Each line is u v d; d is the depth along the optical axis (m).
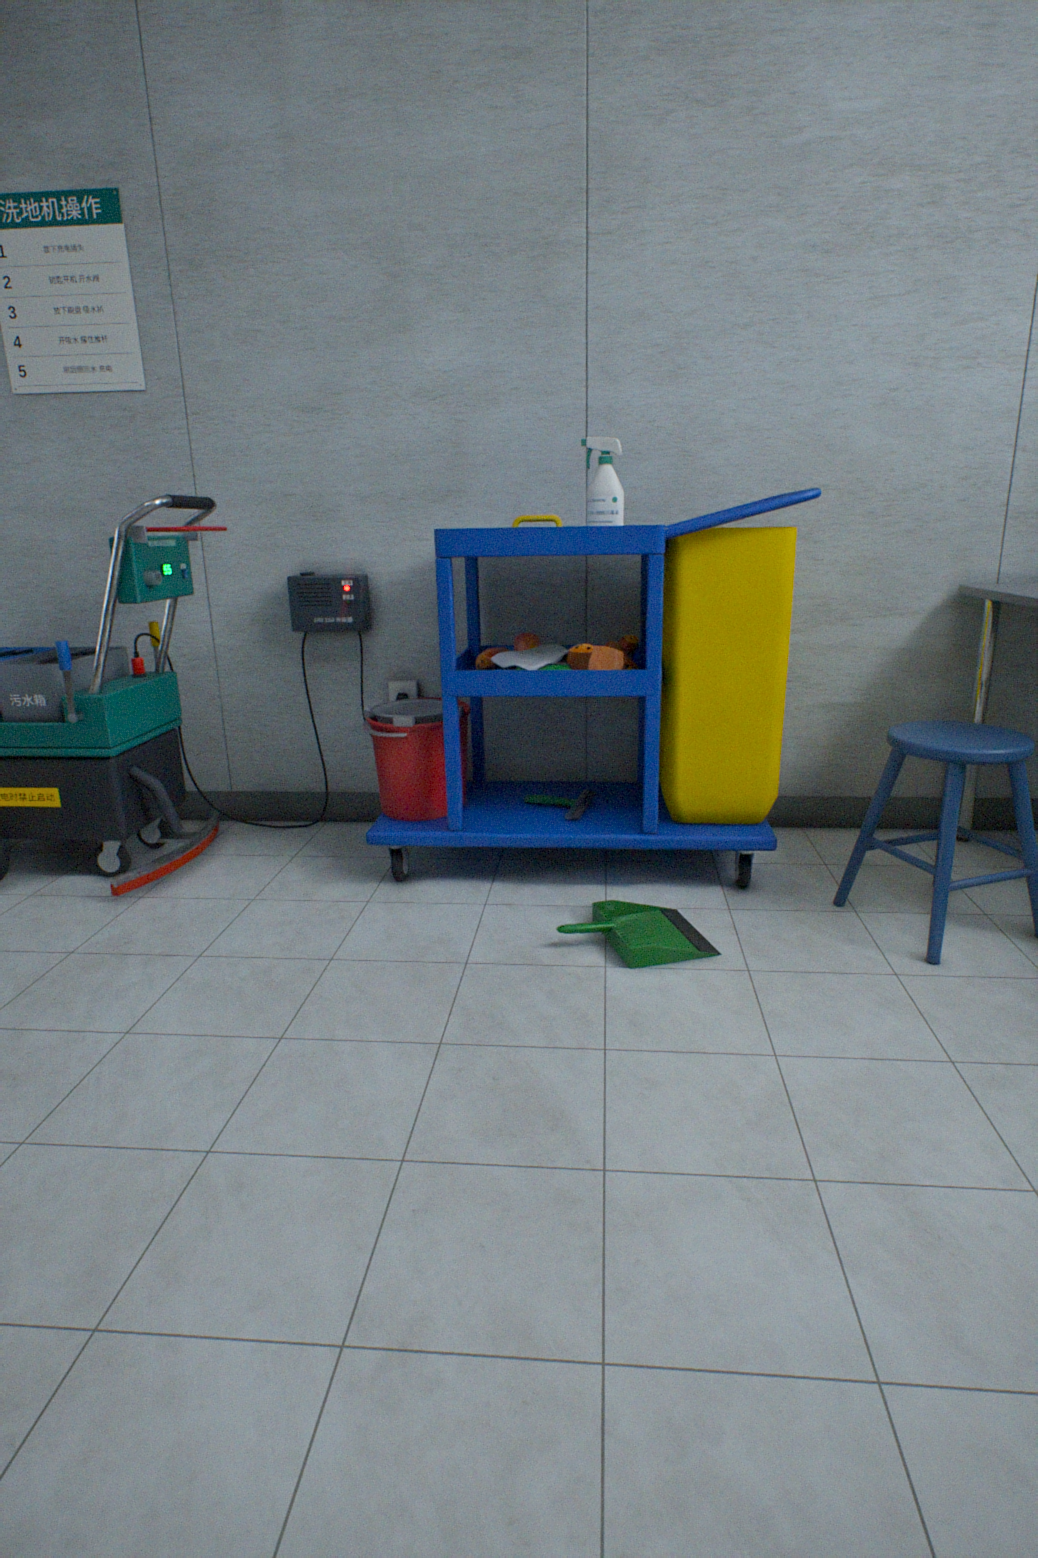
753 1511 0.815
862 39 2.073
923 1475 0.843
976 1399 0.915
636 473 2.389
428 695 2.618
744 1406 0.911
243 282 2.340
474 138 2.199
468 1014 1.652
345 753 2.693
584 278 2.266
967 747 1.773
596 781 2.648
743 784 2.127
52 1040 1.593
